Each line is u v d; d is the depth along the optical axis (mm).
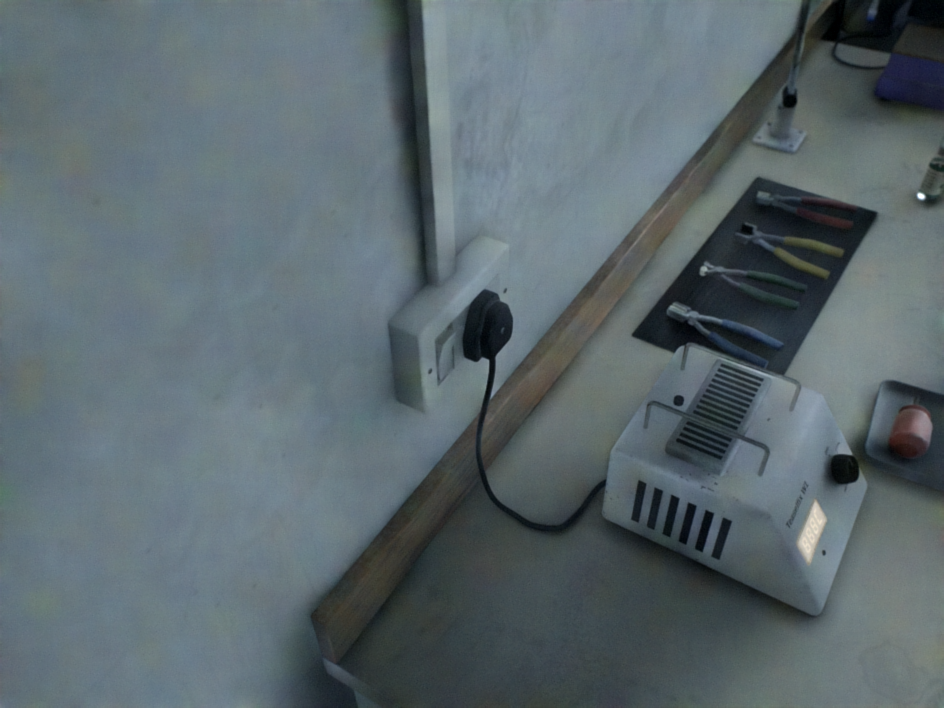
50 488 419
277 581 643
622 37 842
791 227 1199
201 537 540
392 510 776
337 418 632
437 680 732
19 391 383
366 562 737
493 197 723
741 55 1264
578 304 982
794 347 1019
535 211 811
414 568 813
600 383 987
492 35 626
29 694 458
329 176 520
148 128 392
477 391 848
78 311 395
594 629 763
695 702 713
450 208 636
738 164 1329
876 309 1073
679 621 767
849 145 1365
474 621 771
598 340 1041
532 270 859
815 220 1201
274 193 482
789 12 1434
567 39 737
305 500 635
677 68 1026
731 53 1212
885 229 1197
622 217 1050
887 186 1276
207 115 419
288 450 591
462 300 669
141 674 537
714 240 1181
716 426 733
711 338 1022
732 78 1267
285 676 711
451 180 623
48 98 344
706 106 1199
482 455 869
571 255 942
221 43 411
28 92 336
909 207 1235
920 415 887
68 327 393
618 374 998
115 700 524
